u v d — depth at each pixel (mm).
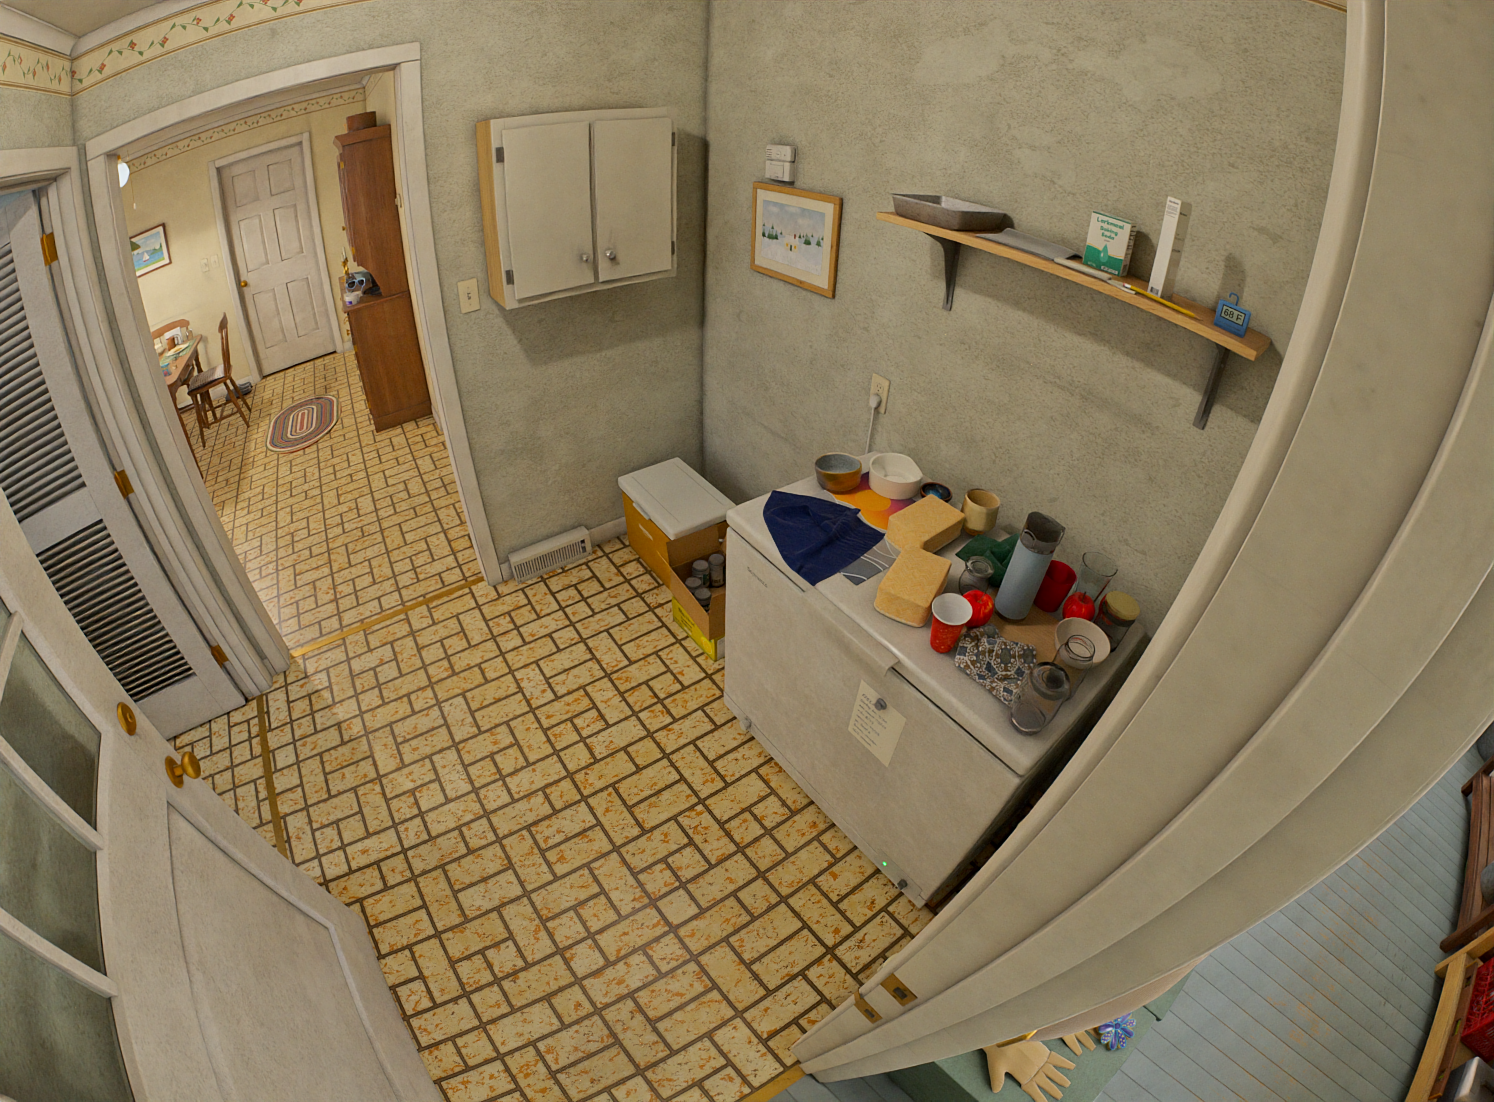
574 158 1612
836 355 1936
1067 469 1391
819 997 1271
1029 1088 722
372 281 3412
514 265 1687
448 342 1874
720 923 1447
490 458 2212
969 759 1100
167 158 2780
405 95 1347
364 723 1860
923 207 1223
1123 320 1136
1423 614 99
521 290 1744
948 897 1500
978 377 1524
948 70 1206
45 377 882
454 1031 1085
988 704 1079
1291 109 635
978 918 347
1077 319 1231
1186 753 195
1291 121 647
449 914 1369
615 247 1860
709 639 2143
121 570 1282
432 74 1368
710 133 2014
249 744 1681
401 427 3602
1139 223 1016
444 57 1357
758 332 2224
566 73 1616
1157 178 938
